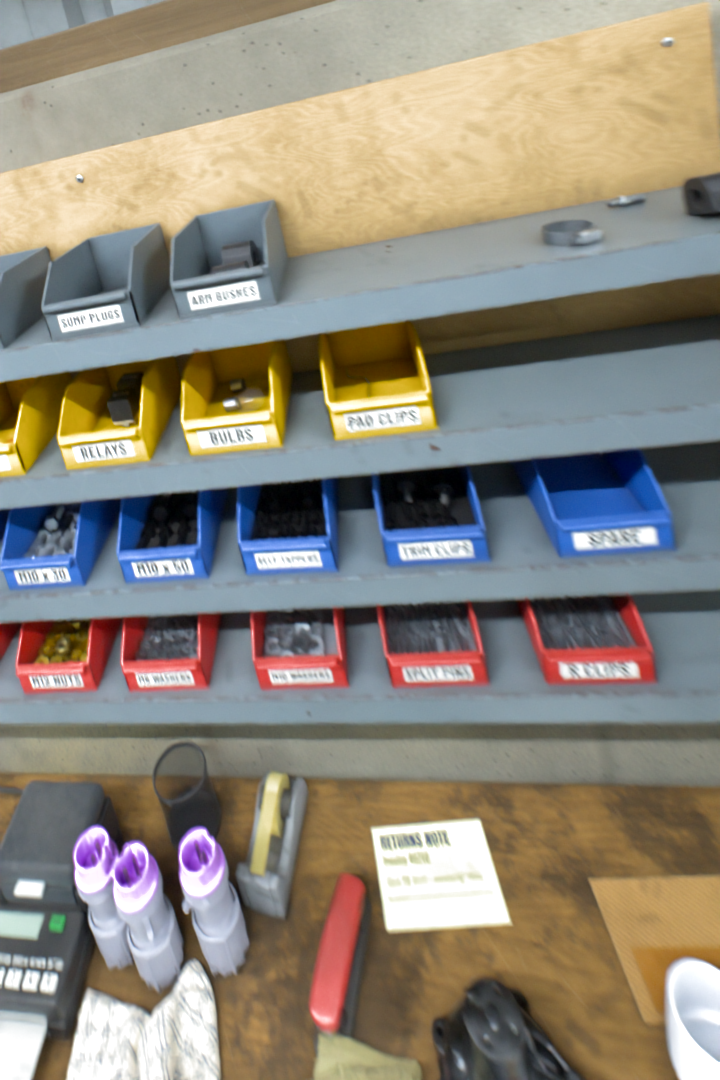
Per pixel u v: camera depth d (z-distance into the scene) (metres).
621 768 0.823
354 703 0.639
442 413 0.592
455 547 0.592
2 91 0.901
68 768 1.021
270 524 0.695
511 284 0.511
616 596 0.647
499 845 0.782
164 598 0.654
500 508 0.653
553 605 0.676
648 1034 0.611
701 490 0.612
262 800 0.851
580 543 0.567
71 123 0.761
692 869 0.718
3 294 0.659
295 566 0.631
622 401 0.543
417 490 0.684
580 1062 0.604
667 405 0.523
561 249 0.532
